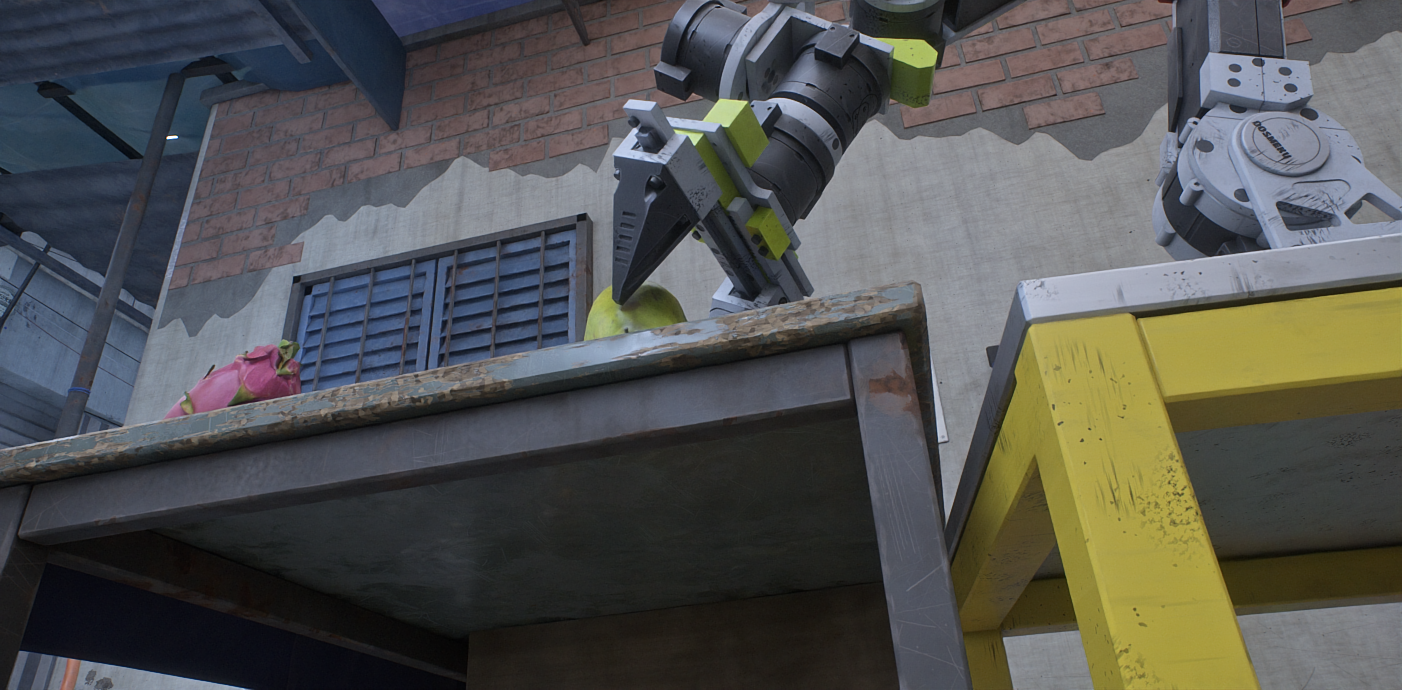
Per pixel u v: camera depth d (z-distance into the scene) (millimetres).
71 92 3253
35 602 511
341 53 2586
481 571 670
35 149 3505
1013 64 2340
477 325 2376
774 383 391
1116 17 2329
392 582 682
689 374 404
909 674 321
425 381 425
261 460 443
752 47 546
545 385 413
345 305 2526
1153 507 247
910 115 2347
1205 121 484
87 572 518
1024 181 2173
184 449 451
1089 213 2089
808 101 526
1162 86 2197
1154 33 2272
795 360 393
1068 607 552
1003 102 2291
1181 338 271
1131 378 265
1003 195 2170
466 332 2368
